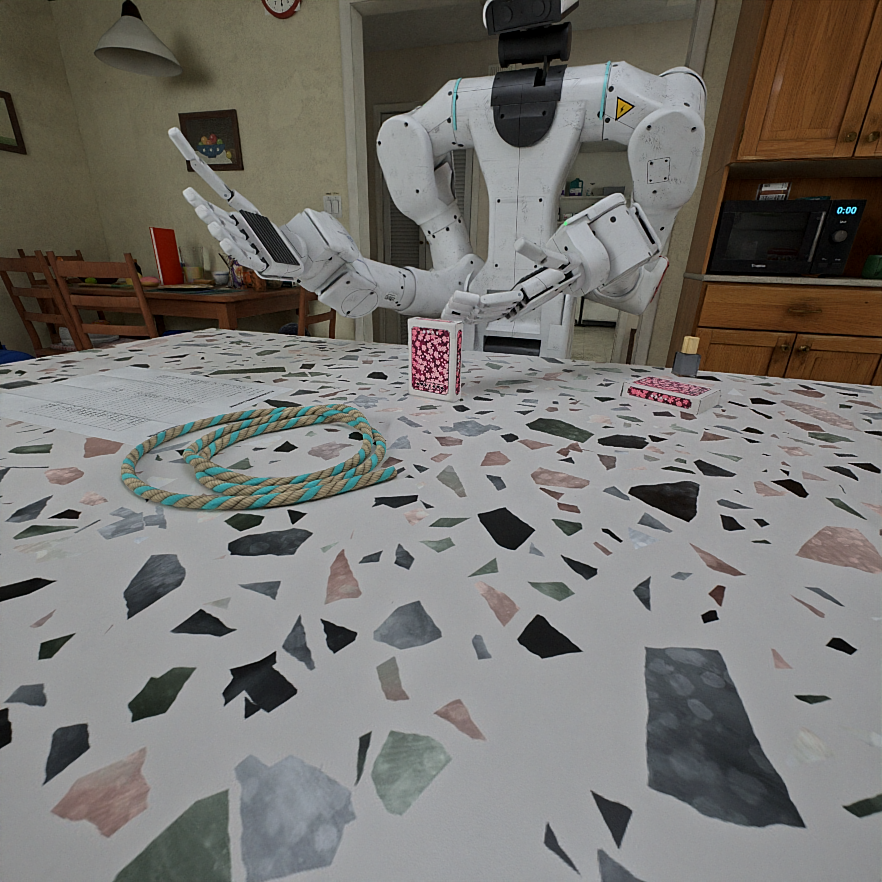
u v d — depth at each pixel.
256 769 0.153
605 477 0.366
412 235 3.999
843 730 0.171
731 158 1.700
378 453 0.378
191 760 0.156
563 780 0.152
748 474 0.377
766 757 0.161
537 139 0.730
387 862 0.131
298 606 0.225
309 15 2.310
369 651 0.200
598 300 0.879
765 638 0.212
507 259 0.838
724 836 0.138
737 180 2.036
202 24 2.477
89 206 3.041
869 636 0.215
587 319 6.818
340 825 0.139
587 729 0.169
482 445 0.422
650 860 0.133
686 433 0.464
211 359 0.732
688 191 0.739
